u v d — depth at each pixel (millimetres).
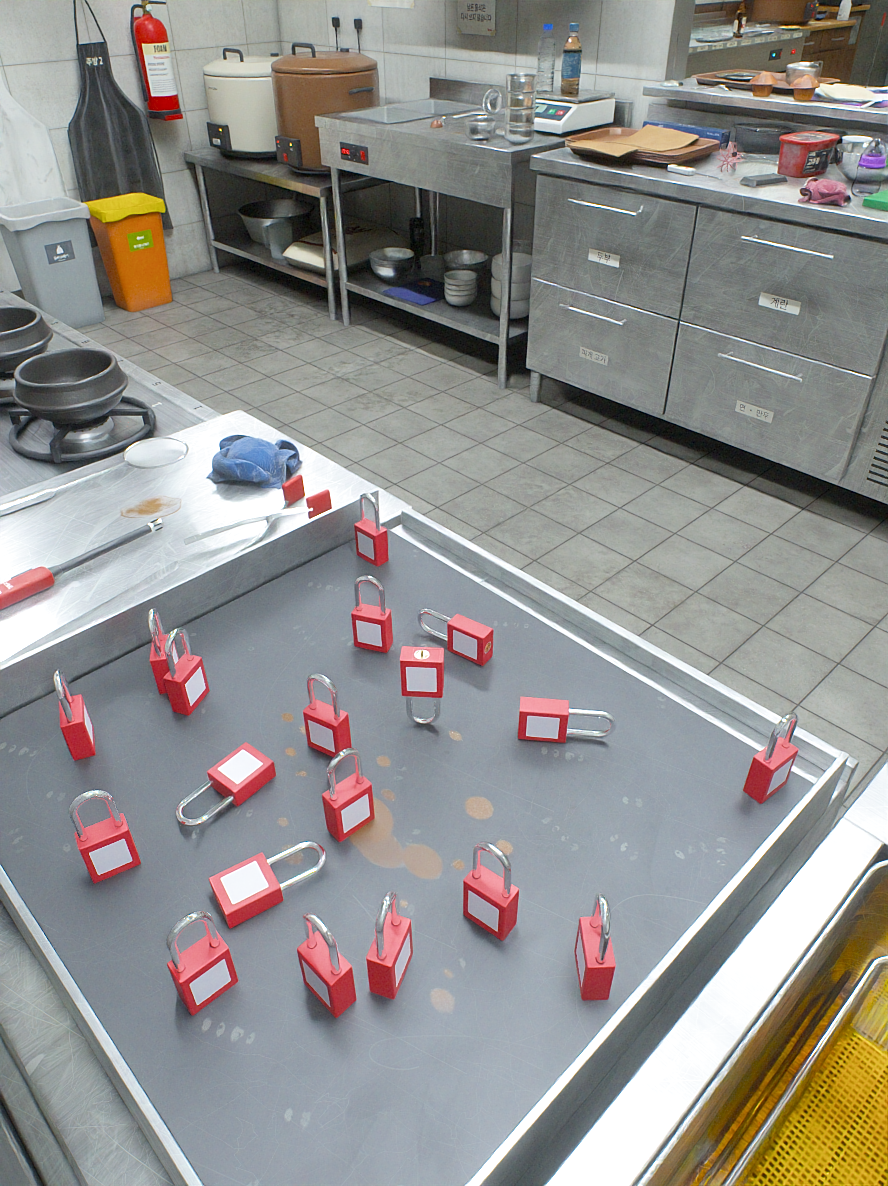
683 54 2972
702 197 2371
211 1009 584
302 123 3575
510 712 805
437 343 3710
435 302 3540
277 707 813
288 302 4147
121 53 3814
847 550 2436
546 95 3022
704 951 622
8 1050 700
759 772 704
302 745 775
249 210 4456
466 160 2937
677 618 2200
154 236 3944
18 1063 713
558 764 754
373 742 777
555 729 764
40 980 828
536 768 751
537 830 699
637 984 595
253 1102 537
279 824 706
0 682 792
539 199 2779
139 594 989
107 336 3809
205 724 796
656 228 2520
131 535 1062
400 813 713
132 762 760
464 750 768
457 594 951
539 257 2881
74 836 698
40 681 821
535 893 653
